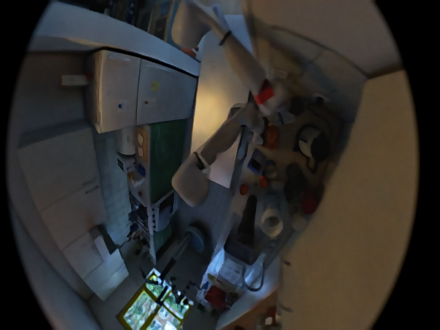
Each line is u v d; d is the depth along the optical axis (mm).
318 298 146
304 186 601
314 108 622
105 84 682
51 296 382
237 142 920
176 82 1408
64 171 682
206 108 956
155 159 1559
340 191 203
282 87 307
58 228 647
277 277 790
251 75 301
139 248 2300
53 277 583
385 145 96
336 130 581
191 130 2097
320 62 240
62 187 678
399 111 65
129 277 1913
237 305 1301
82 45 481
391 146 83
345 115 449
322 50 196
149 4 1772
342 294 101
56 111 635
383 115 101
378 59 90
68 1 1264
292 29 201
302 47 232
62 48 425
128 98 915
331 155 630
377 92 114
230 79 823
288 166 777
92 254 1073
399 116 66
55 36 241
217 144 393
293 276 263
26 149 334
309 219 699
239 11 1286
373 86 124
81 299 1018
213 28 245
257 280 1137
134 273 2017
